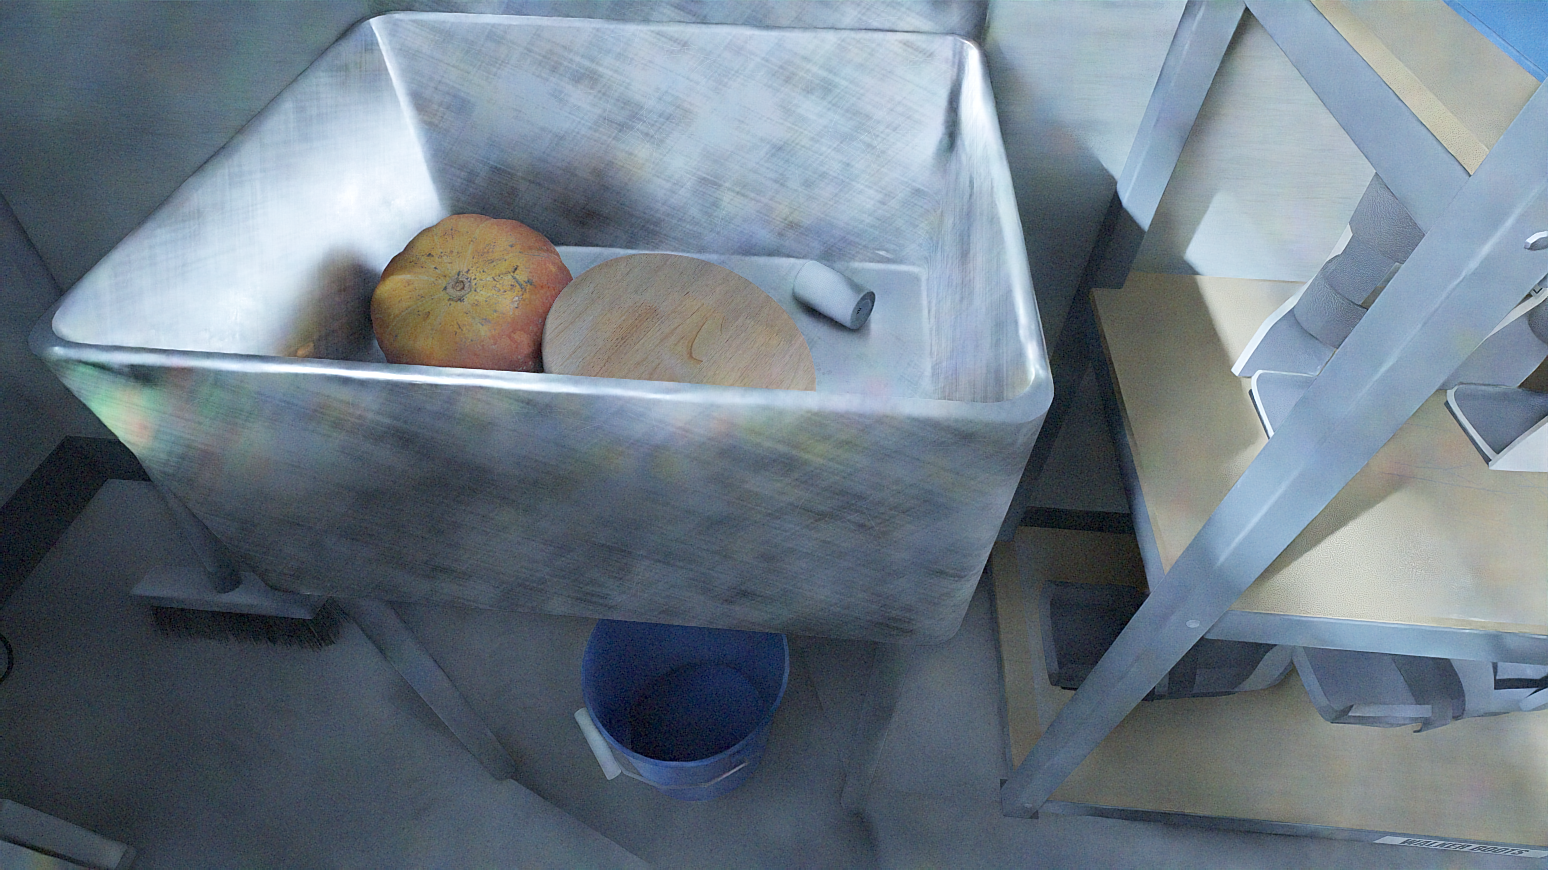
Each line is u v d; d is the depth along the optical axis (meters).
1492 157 0.330
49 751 1.069
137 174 0.890
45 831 0.851
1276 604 0.580
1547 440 0.615
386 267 0.689
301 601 1.094
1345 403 0.411
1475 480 0.658
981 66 0.631
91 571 1.254
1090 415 1.055
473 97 0.746
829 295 0.768
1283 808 0.953
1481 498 0.645
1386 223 0.521
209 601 1.097
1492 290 0.345
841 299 0.761
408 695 1.122
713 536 0.484
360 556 0.545
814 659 1.161
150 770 1.053
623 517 0.477
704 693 1.123
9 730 1.087
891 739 1.085
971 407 0.384
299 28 0.744
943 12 0.664
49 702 1.114
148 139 0.853
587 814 1.019
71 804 1.025
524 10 0.694
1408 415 0.408
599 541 0.501
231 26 0.748
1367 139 0.413
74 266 1.009
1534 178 0.309
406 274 0.670
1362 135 0.417
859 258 0.850
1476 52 0.398
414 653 0.763
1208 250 0.842
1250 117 0.729
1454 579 0.595
